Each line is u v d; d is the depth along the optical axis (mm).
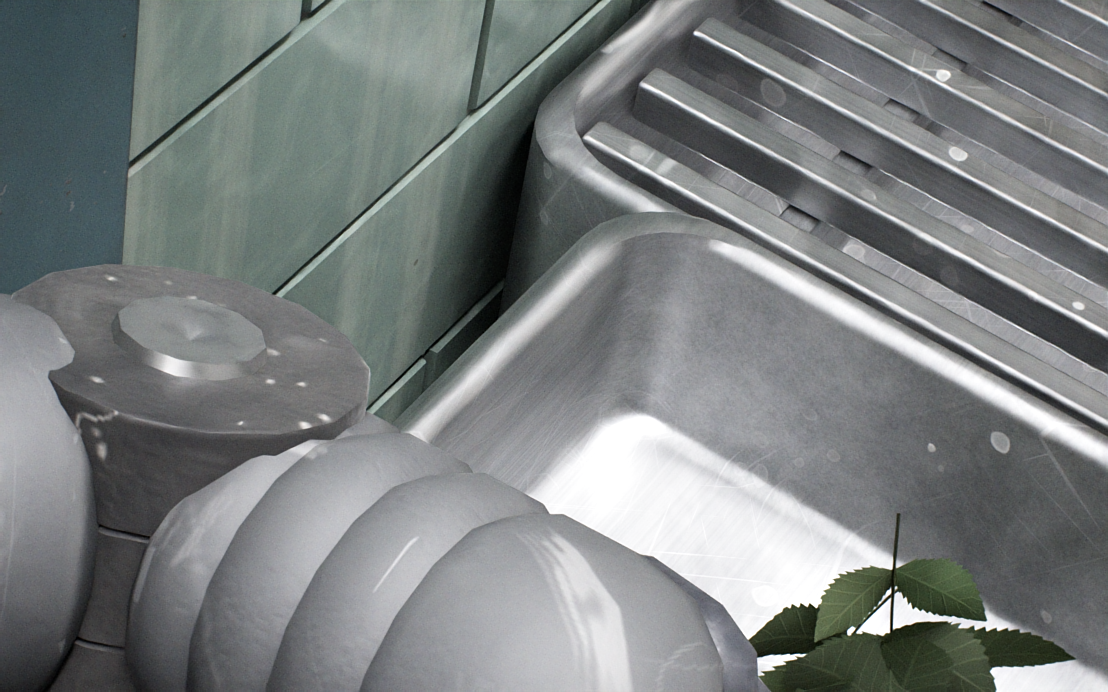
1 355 101
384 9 859
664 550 871
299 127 849
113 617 103
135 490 101
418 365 1024
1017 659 822
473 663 96
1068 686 858
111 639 103
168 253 816
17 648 101
